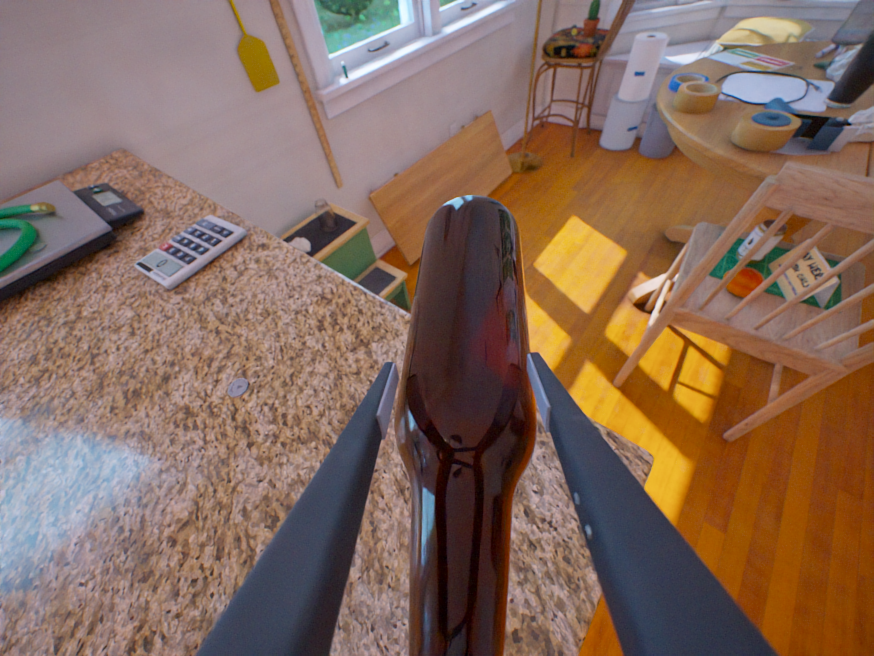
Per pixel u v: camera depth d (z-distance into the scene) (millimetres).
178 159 987
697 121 924
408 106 1582
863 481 1008
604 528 66
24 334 479
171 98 915
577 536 267
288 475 320
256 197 1215
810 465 1047
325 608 63
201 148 1019
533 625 238
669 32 2133
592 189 2052
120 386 405
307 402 365
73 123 798
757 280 881
